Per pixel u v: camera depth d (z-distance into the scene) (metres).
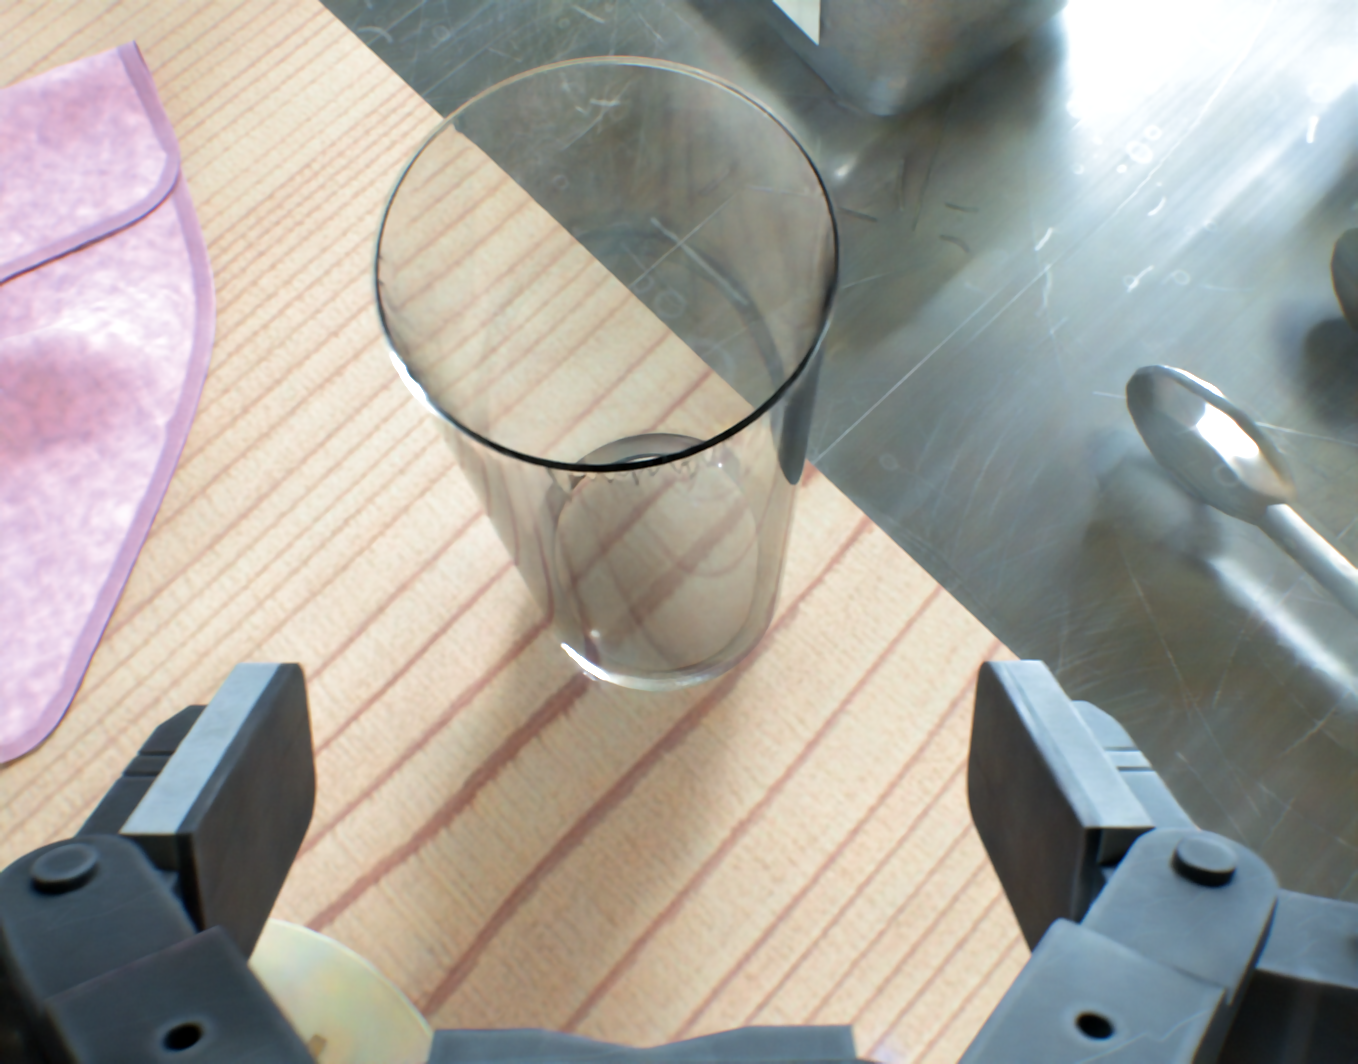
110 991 0.081
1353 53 0.348
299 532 0.307
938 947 0.270
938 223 0.334
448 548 0.304
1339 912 0.106
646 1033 0.266
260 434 0.317
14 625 0.300
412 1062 0.235
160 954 0.085
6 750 0.290
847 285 0.329
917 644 0.292
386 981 0.239
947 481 0.309
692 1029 0.266
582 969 0.271
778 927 0.272
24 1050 0.099
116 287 0.329
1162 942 0.095
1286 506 0.277
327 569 0.304
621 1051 0.086
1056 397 0.316
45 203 0.340
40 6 0.366
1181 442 0.285
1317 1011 0.099
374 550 0.305
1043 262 0.329
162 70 0.356
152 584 0.304
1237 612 0.295
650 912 0.274
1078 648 0.294
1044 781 0.123
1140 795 0.123
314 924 0.276
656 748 0.286
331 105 0.350
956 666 0.290
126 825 0.109
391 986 0.239
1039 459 0.310
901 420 0.315
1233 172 0.336
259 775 0.128
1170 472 0.298
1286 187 0.334
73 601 0.302
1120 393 0.315
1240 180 0.335
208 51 0.358
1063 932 0.088
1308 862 0.276
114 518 0.309
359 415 0.317
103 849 0.104
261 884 0.128
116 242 0.336
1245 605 0.296
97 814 0.118
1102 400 0.315
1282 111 0.342
